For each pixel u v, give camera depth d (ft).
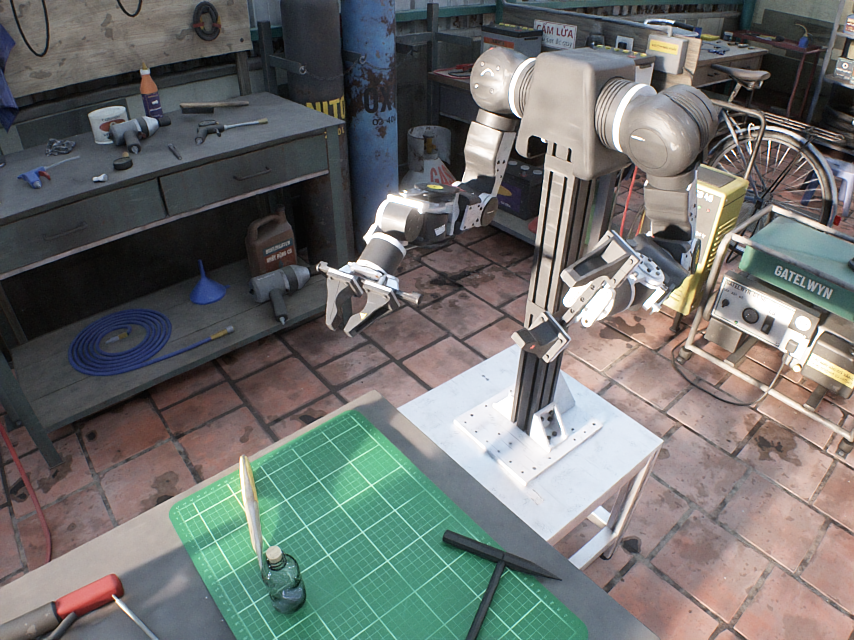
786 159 13.428
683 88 2.244
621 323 7.578
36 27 5.070
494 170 3.113
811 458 5.556
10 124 5.218
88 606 1.823
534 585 1.975
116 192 4.730
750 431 5.922
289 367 6.849
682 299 7.089
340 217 6.536
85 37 5.436
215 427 6.026
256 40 7.145
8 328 6.183
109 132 5.398
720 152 8.590
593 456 3.751
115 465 5.561
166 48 6.056
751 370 6.751
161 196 5.093
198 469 5.548
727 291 6.204
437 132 8.834
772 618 4.170
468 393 4.269
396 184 8.354
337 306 2.581
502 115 3.024
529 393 3.688
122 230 4.924
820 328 5.885
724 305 6.237
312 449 2.513
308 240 8.182
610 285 1.888
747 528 4.908
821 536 4.778
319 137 5.847
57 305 7.001
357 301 8.015
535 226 8.604
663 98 2.198
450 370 6.806
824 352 5.655
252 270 7.385
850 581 4.363
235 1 6.297
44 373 5.931
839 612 4.141
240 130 5.696
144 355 6.151
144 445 5.791
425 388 6.553
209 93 7.075
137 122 5.439
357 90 7.339
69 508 5.088
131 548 2.084
